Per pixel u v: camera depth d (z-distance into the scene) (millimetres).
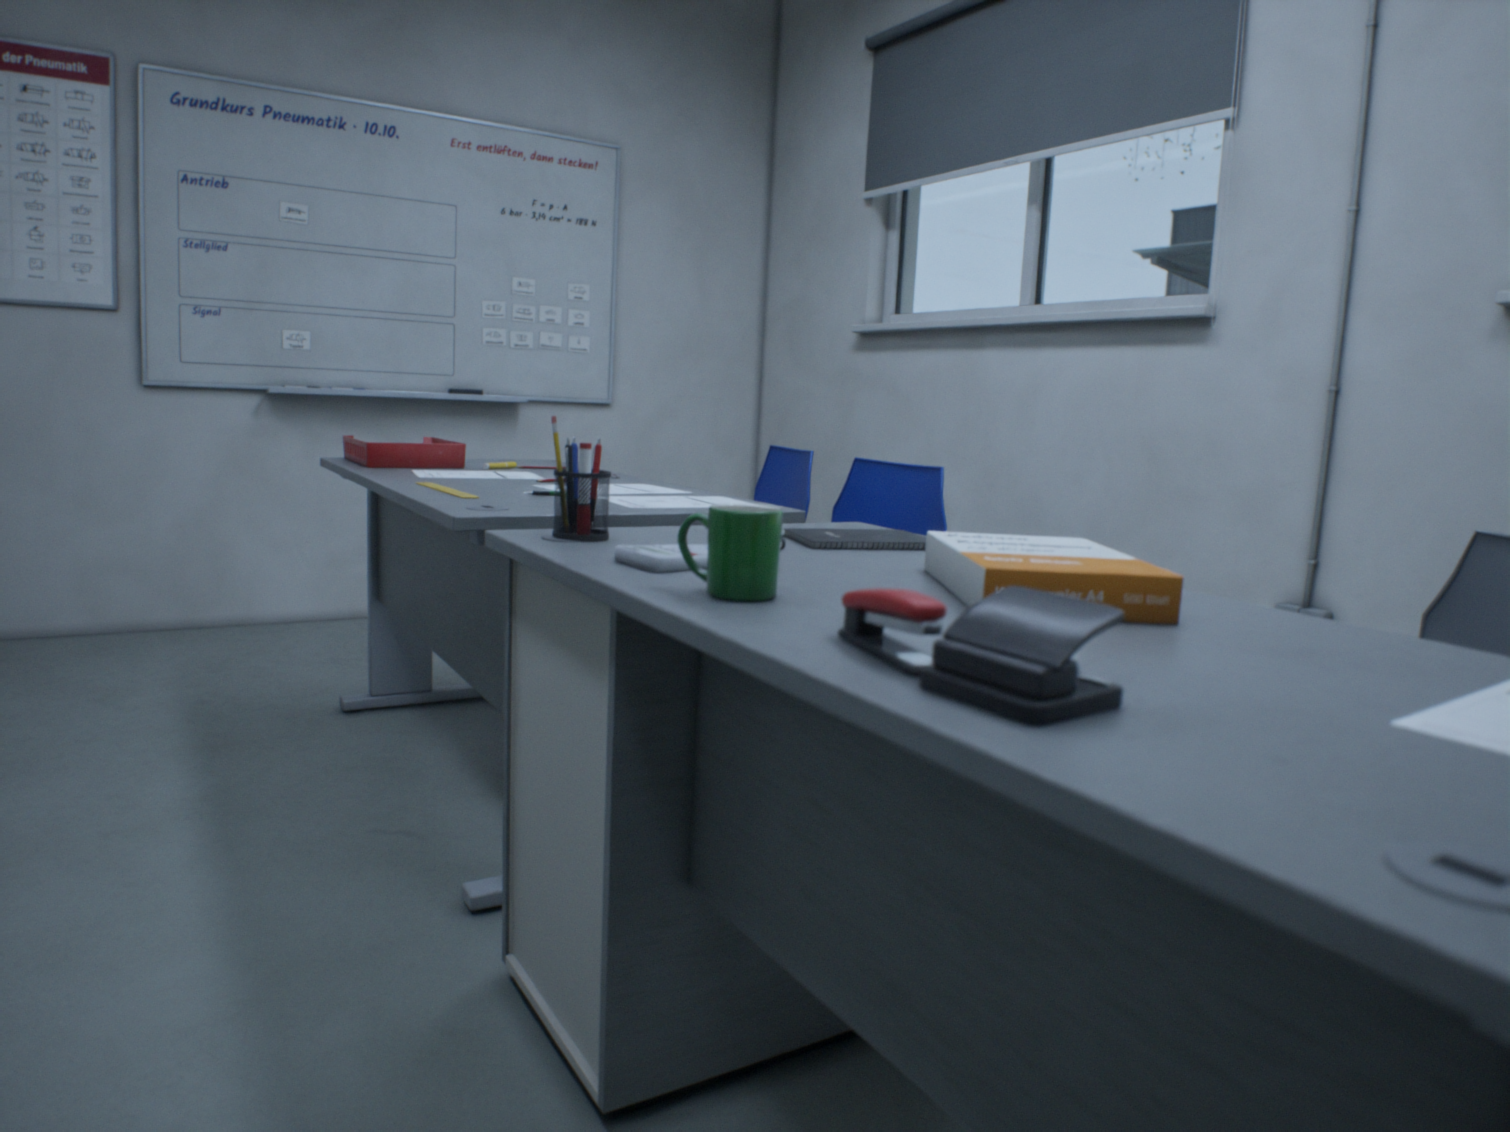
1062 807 580
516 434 4328
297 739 2662
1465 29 2250
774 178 4750
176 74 3464
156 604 3706
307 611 3992
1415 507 2401
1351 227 2487
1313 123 2573
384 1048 1427
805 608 1048
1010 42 3440
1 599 3445
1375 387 2472
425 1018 1504
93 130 3367
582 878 1338
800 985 1419
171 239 3538
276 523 3883
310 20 3672
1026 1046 800
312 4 3667
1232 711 742
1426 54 2327
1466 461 2300
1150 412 3042
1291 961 609
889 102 3998
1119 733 678
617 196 4376
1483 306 2254
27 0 3219
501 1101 1333
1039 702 686
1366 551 2506
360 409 3982
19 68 3229
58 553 3516
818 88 4426
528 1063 1415
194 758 2483
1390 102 2405
